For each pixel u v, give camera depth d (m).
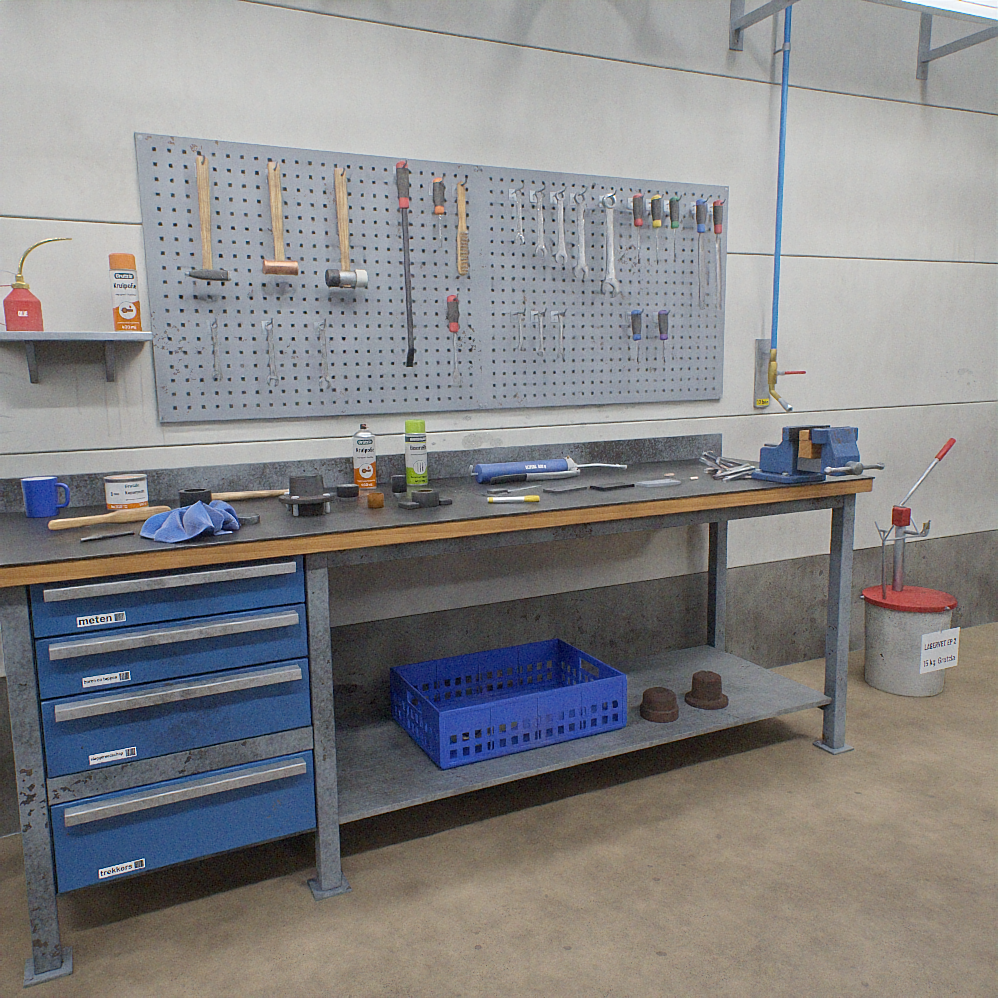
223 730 1.967
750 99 3.174
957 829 2.383
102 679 1.841
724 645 3.355
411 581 2.853
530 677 3.107
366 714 2.757
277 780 2.038
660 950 1.911
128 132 2.325
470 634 2.977
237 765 1.999
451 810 2.511
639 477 2.777
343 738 2.584
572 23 2.833
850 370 3.573
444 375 2.788
